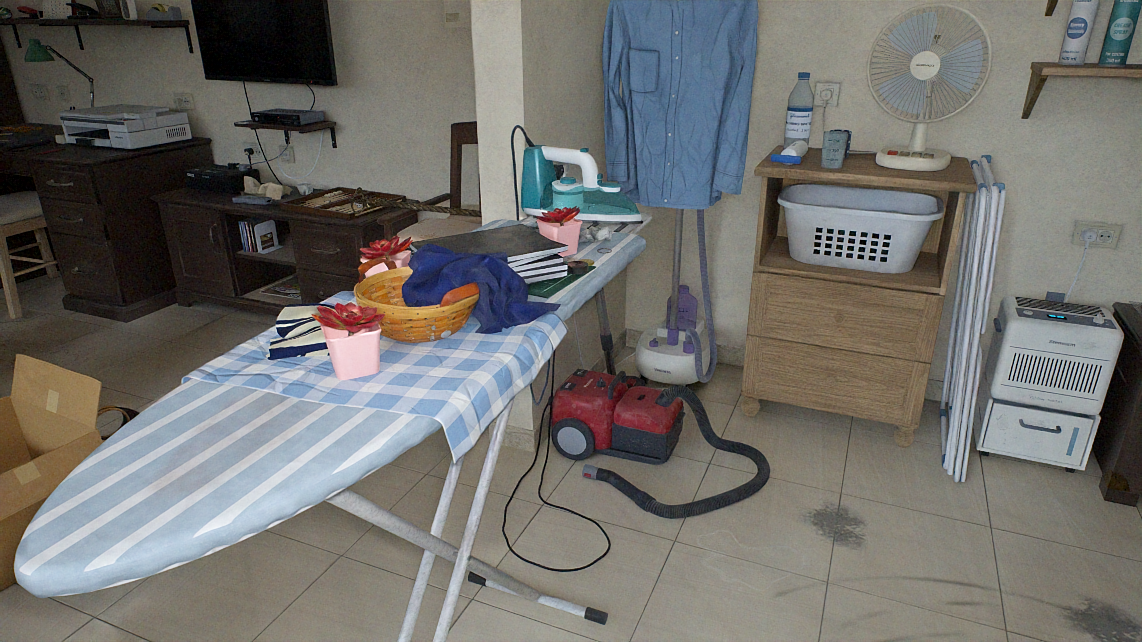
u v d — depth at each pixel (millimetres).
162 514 708
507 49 1958
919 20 2117
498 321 1108
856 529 2058
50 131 3870
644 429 2263
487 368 987
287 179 3604
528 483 2257
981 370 2644
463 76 3032
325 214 3055
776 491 2220
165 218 3429
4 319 3446
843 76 2479
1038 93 2176
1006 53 2278
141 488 747
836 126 2543
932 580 1875
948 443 2238
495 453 1376
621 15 2314
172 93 3698
